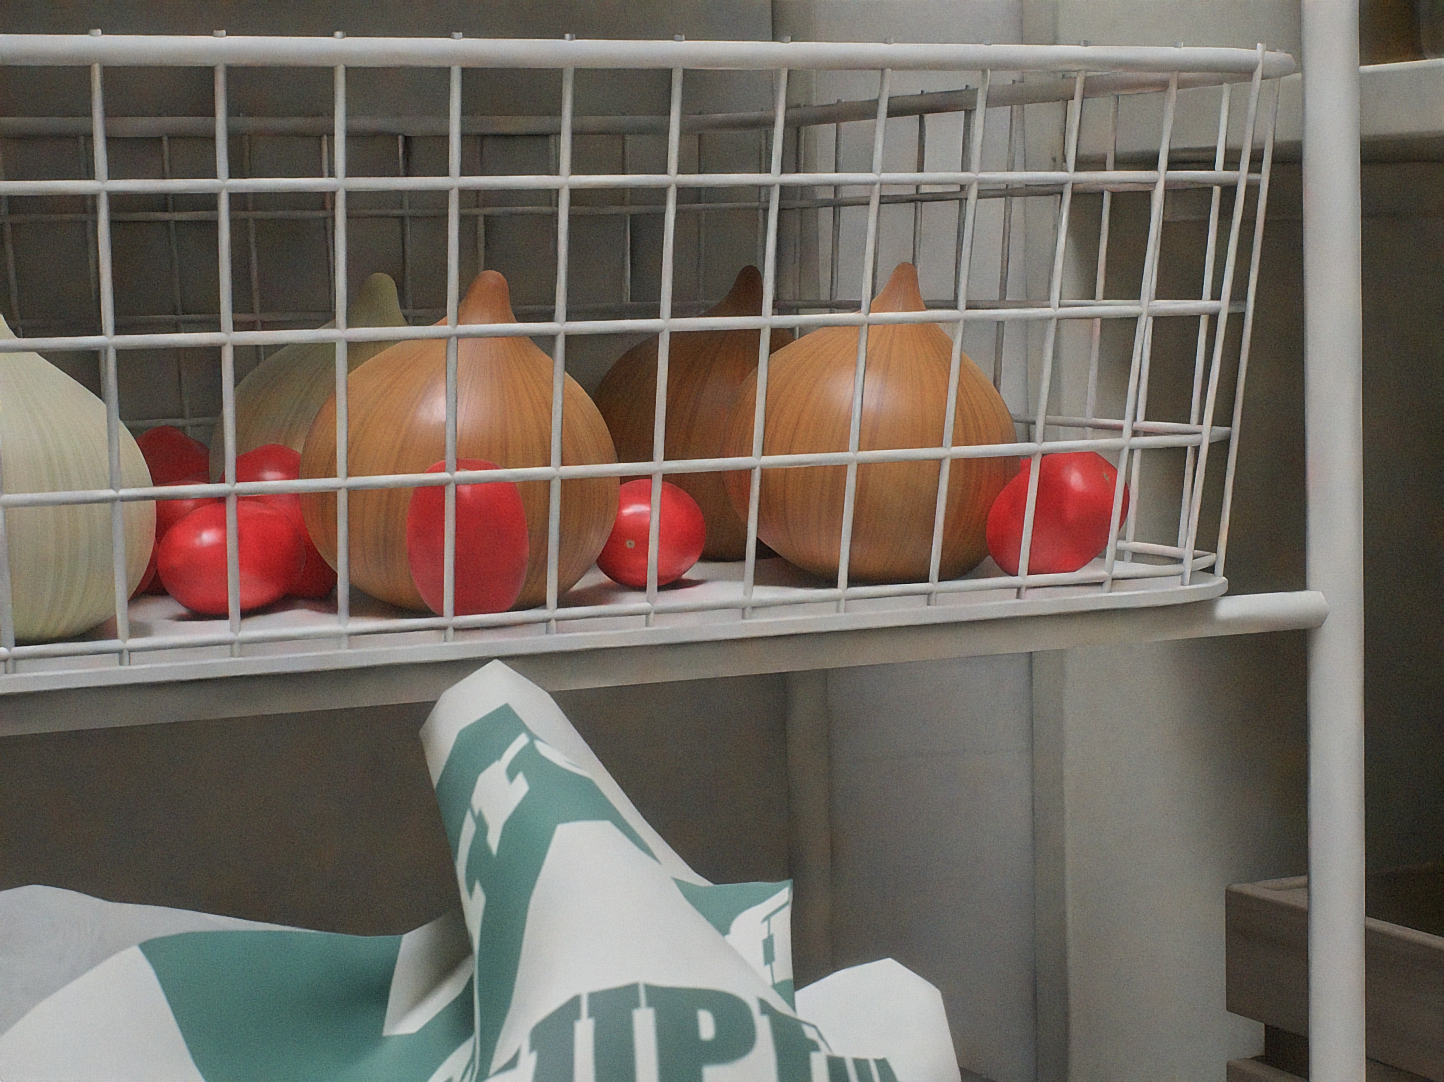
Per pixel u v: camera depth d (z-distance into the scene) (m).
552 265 1.041
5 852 1.008
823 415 0.786
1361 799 0.816
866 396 0.786
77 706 0.673
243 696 0.688
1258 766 1.170
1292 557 1.171
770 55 0.710
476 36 1.059
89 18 1.003
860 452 0.738
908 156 1.132
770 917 0.599
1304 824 1.181
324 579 0.794
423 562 0.715
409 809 1.066
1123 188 0.856
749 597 0.731
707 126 1.052
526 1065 0.509
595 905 0.530
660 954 0.527
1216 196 0.819
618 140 1.083
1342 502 0.807
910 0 1.128
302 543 0.771
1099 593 0.772
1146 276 0.764
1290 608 0.805
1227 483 0.803
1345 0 0.798
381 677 0.702
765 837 1.123
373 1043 0.595
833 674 1.131
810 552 0.796
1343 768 0.813
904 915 1.149
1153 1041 1.158
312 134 1.007
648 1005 0.518
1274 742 1.173
